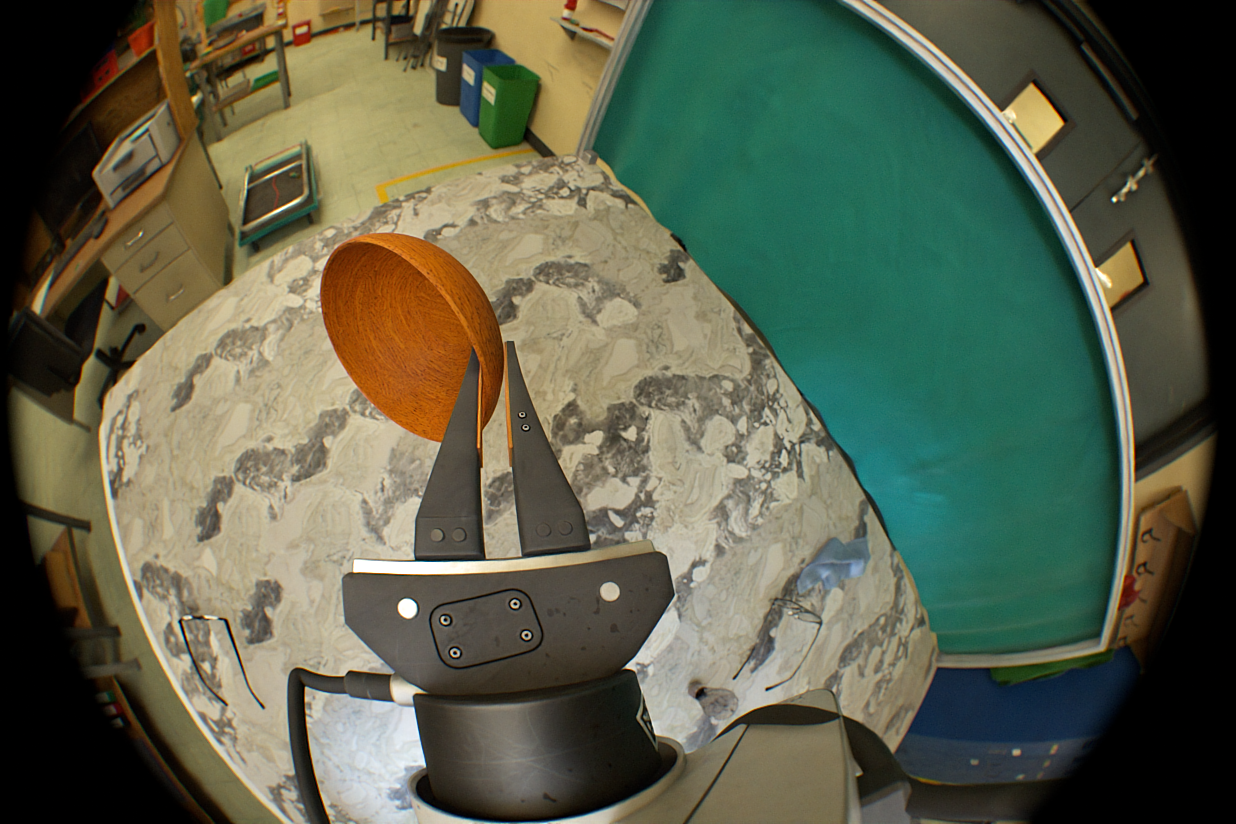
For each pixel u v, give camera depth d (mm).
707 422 561
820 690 62
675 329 617
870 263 445
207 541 218
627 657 74
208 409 282
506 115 1606
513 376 145
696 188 625
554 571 87
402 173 1515
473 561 89
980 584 411
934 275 365
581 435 483
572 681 67
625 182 743
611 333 568
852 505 607
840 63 290
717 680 388
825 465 620
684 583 441
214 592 193
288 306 391
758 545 502
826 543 538
